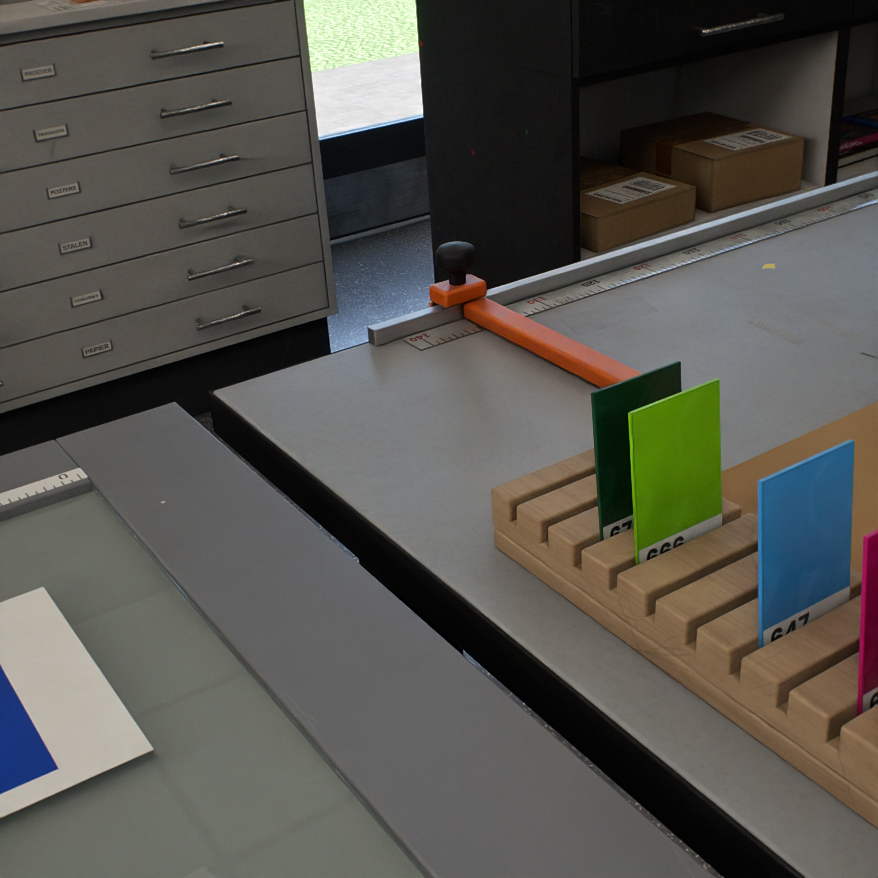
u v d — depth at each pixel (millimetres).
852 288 873
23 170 2346
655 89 2811
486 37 2271
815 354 781
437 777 472
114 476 697
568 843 439
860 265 911
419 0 2418
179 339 2659
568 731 525
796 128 2583
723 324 831
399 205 3868
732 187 2458
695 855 1586
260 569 605
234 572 604
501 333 827
